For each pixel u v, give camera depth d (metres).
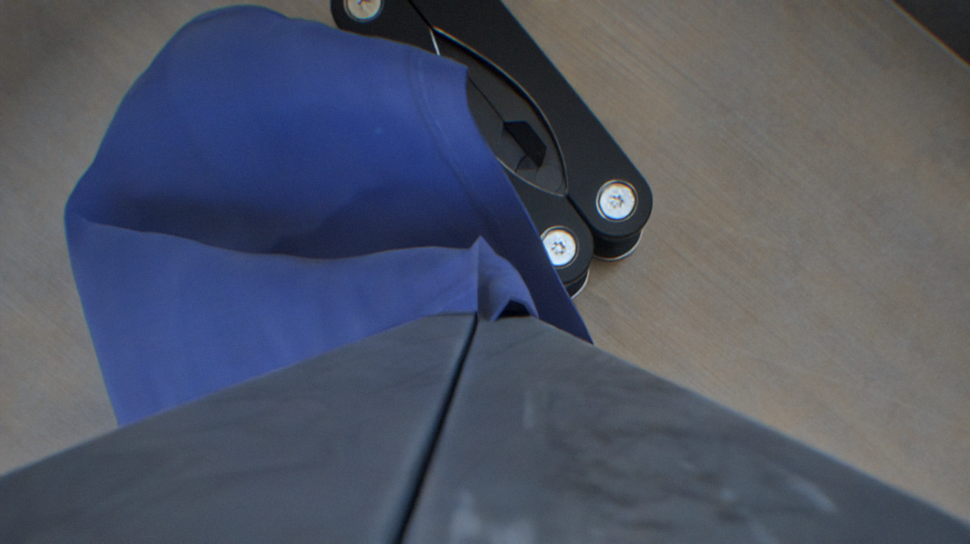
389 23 0.141
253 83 0.139
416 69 0.121
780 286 0.157
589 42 0.155
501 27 0.140
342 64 0.129
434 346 0.076
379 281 0.126
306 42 0.131
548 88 0.141
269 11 0.152
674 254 0.158
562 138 0.141
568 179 0.142
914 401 0.158
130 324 0.141
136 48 0.159
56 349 0.165
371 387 0.057
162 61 0.147
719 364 0.159
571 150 0.141
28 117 0.161
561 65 0.156
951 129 0.153
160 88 0.147
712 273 0.158
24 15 0.160
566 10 0.155
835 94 0.154
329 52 0.129
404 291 0.124
